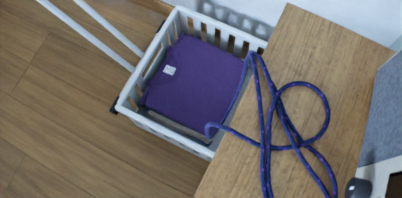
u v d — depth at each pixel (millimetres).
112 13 1189
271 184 293
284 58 332
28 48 1150
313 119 312
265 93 321
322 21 346
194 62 967
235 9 978
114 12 1190
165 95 932
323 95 314
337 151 301
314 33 342
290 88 322
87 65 1123
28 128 1052
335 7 761
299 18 348
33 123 1057
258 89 317
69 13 1194
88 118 1061
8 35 1171
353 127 308
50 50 1145
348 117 312
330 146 303
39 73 1116
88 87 1096
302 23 346
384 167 229
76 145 1033
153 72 1004
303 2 804
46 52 1143
